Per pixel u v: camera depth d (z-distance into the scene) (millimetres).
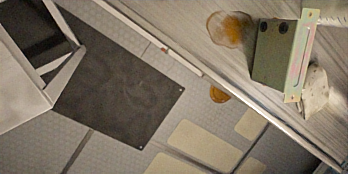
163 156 1400
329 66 417
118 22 1084
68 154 1213
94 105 1170
